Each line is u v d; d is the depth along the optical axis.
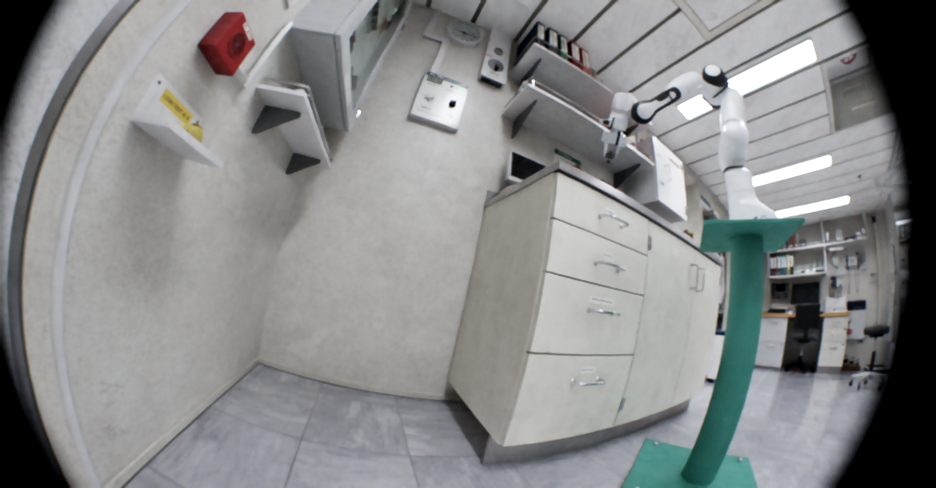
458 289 1.089
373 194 1.036
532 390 0.574
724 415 0.357
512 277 0.771
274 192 0.731
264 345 0.825
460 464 0.561
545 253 0.648
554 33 1.162
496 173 1.216
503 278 0.823
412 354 0.997
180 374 0.325
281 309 0.869
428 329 1.030
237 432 0.393
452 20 1.245
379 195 1.043
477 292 0.989
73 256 0.090
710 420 0.392
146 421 0.183
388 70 1.125
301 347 0.871
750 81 0.778
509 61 1.363
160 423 0.221
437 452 0.606
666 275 0.799
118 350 0.161
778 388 0.791
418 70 1.173
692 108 1.290
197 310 0.406
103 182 0.132
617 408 0.658
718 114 1.207
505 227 0.910
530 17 1.194
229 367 0.566
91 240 0.122
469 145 1.194
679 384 0.795
